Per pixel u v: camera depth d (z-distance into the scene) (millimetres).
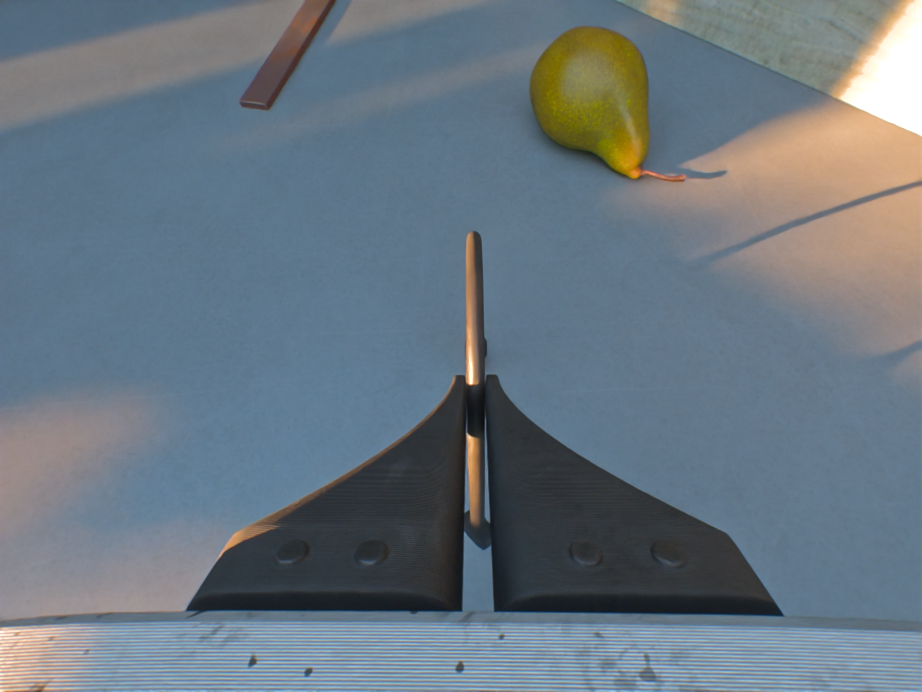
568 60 318
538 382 285
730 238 330
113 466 270
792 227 333
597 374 286
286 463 268
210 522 254
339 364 295
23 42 469
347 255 335
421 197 358
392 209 353
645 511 75
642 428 270
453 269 326
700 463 260
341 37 457
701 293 310
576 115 327
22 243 350
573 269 323
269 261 335
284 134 396
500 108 402
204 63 445
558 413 276
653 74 415
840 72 380
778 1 379
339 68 435
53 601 240
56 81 439
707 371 285
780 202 343
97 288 329
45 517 259
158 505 259
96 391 292
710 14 418
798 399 275
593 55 313
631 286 315
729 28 415
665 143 375
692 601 62
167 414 284
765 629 50
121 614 56
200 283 328
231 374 295
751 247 326
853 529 242
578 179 361
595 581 63
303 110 409
